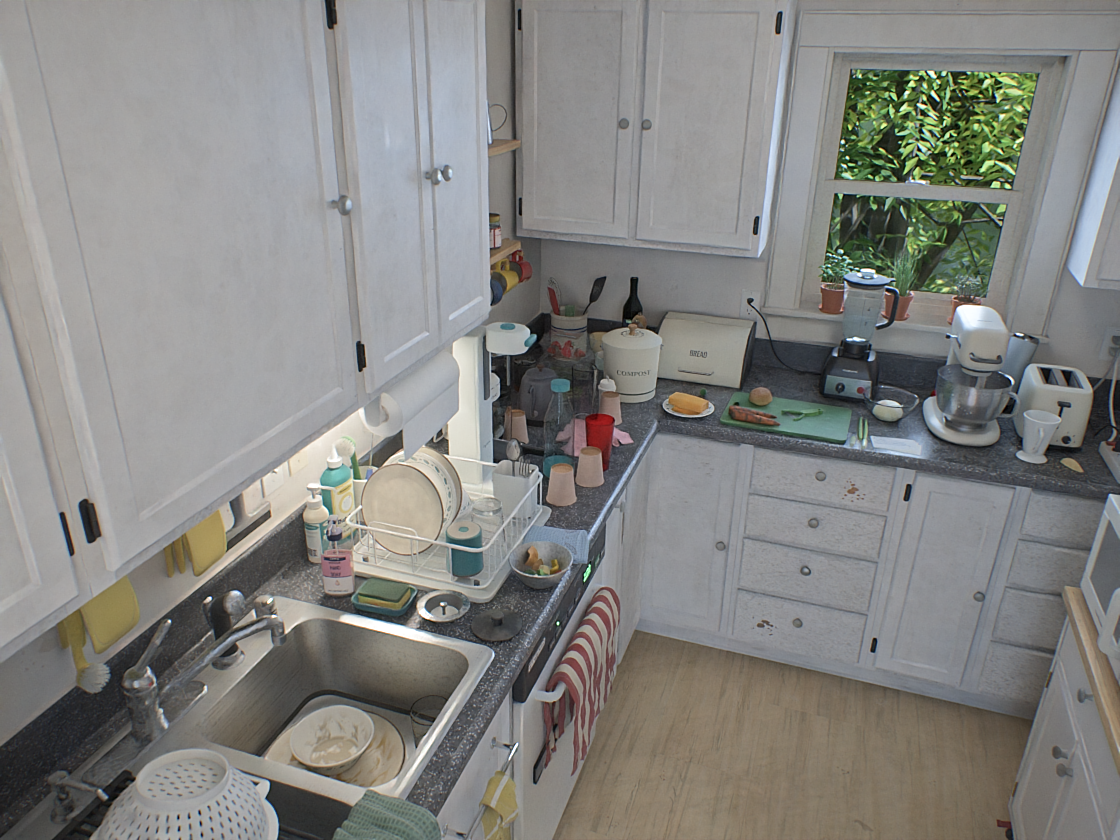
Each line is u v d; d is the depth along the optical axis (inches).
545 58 106.54
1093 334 109.81
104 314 39.64
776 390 116.25
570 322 122.78
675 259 123.59
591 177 110.39
